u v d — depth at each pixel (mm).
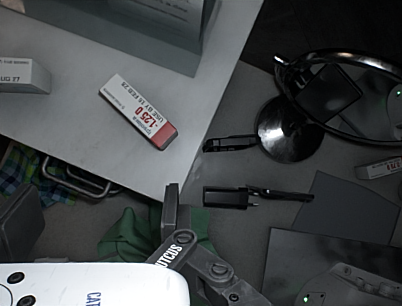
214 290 137
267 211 640
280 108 631
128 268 126
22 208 174
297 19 1438
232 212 637
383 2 1456
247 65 648
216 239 634
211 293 140
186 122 365
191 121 365
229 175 639
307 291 607
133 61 365
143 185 360
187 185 635
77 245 623
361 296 534
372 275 620
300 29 1437
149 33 366
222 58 369
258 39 1428
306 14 1440
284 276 622
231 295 132
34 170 579
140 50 365
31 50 361
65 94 360
